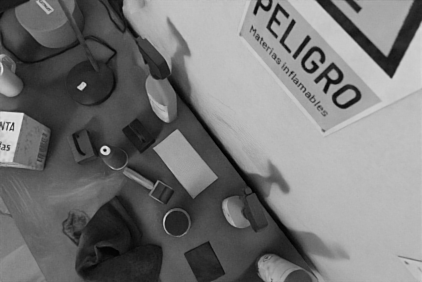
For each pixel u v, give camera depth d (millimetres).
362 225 357
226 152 733
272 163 498
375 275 411
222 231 655
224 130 631
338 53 226
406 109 205
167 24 538
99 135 711
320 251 558
